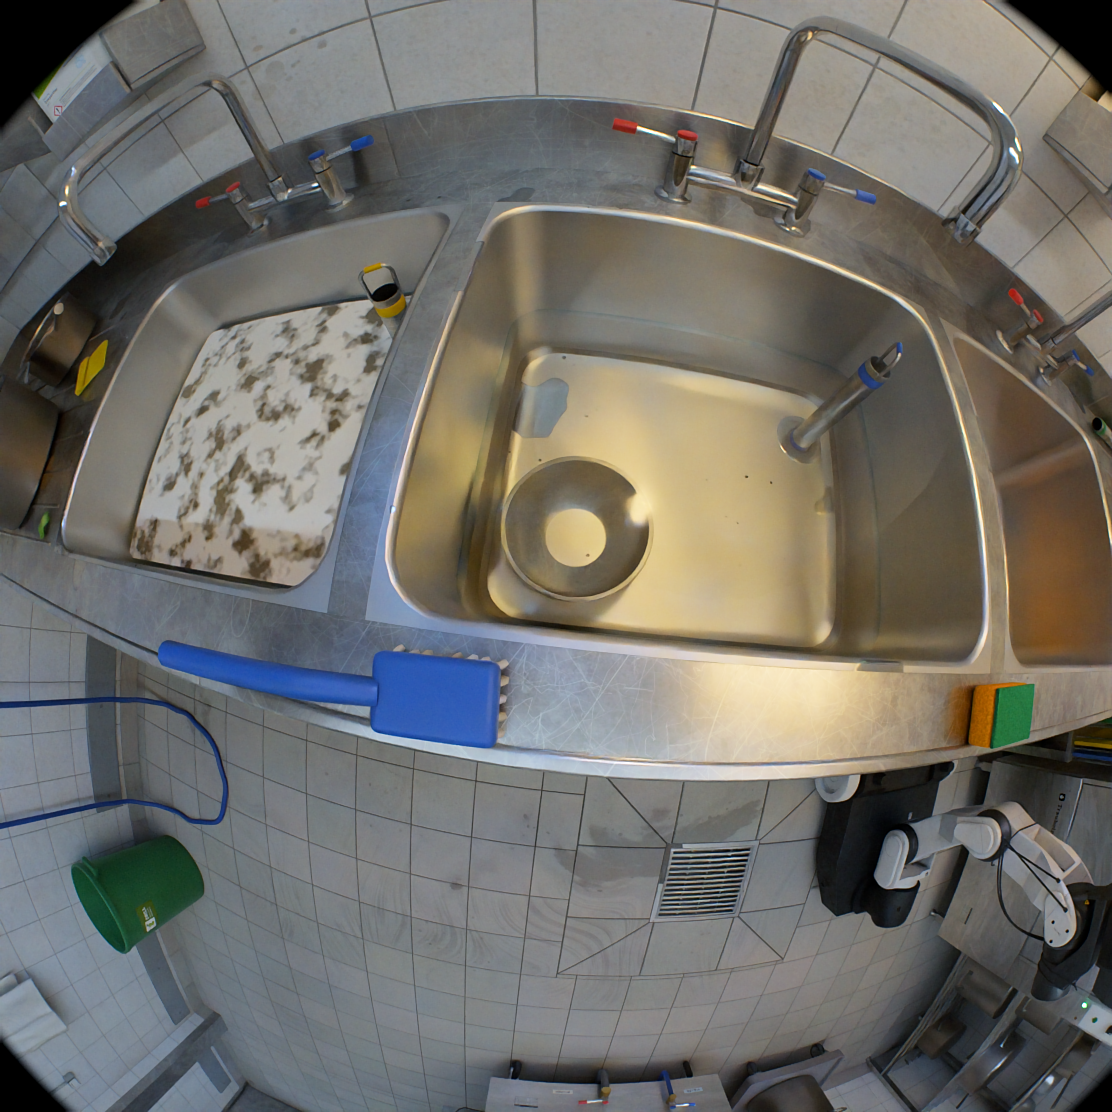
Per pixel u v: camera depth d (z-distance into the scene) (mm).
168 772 1056
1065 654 438
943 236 285
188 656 204
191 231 343
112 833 779
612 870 1076
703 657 285
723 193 374
